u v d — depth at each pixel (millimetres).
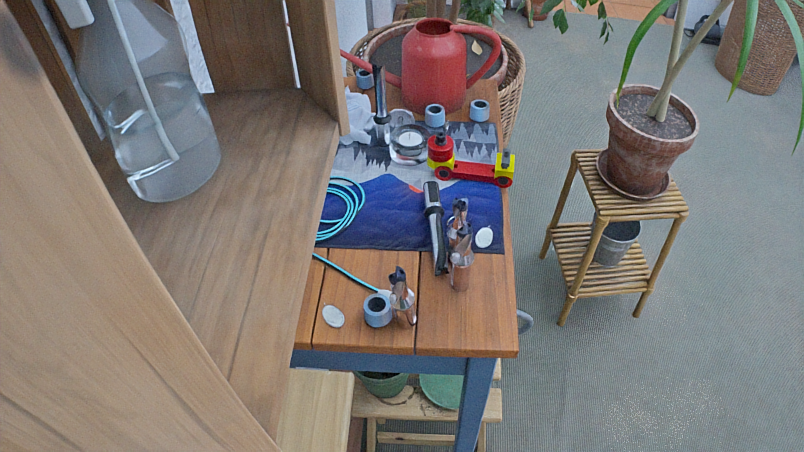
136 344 131
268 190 344
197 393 165
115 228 107
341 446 589
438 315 672
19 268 91
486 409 1132
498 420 1119
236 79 411
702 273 1653
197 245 315
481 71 903
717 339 1497
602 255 1428
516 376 1440
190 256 310
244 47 386
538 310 1571
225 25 369
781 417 1325
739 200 1871
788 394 1368
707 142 2085
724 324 1529
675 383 1413
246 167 358
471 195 799
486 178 799
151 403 148
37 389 109
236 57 393
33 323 100
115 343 124
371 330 659
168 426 161
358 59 896
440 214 748
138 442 152
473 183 811
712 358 1457
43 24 294
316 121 389
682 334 1511
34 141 81
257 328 279
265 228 323
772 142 2115
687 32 2738
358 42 1278
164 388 150
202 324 280
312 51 360
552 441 1323
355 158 852
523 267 1669
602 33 964
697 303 1580
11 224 85
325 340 650
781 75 2267
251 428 206
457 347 644
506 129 1266
